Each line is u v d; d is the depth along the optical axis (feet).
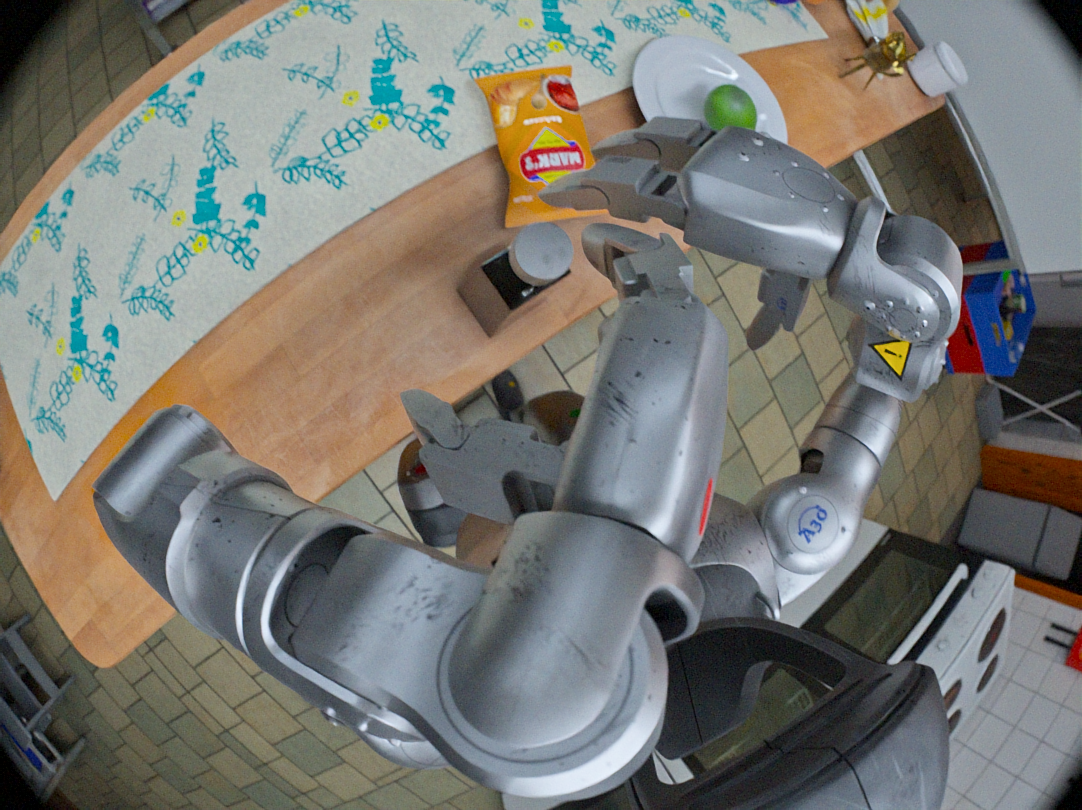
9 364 1.030
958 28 2.049
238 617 0.344
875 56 1.591
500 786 0.246
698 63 1.614
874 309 0.597
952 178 6.090
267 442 1.417
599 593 0.315
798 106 1.809
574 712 0.262
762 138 0.666
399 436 1.525
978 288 4.434
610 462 0.400
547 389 4.526
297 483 1.453
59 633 3.210
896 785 0.232
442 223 1.498
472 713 0.273
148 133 1.143
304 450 1.452
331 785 4.278
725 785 0.357
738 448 5.090
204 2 3.040
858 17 1.827
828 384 5.370
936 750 0.250
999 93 2.160
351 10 1.294
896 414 0.956
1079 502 4.299
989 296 4.154
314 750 4.209
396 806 4.498
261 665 0.348
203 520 0.382
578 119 1.437
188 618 0.371
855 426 0.958
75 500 1.199
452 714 0.284
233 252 1.318
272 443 1.422
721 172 0.627
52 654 3.141
